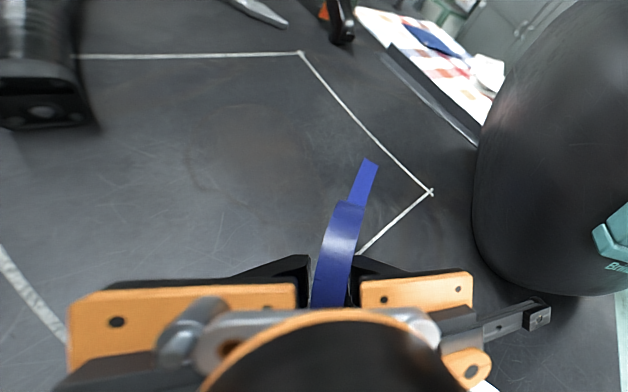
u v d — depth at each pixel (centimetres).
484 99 46.7
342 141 16.6
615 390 17.9
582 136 12.5
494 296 18.5
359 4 33.6
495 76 47.9
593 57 13.4
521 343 16.5
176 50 6.3
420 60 37.5
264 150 10.1
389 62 29.7
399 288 6.2
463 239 20.7
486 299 17.7
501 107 22.6
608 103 12.0
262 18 13.8
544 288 17.8
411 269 14.8
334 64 20.6
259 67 12.1
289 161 11.5
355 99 20.6
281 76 13.8
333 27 21.0
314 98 16.1
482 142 25.8
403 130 24.0
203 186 6.0
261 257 7.2
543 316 9.8
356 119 19.3
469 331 7.2
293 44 16.5
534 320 9.3
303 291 6.3
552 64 17.0
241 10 12.0
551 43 20.1
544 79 16.7
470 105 40.4
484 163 20.8
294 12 18.6
